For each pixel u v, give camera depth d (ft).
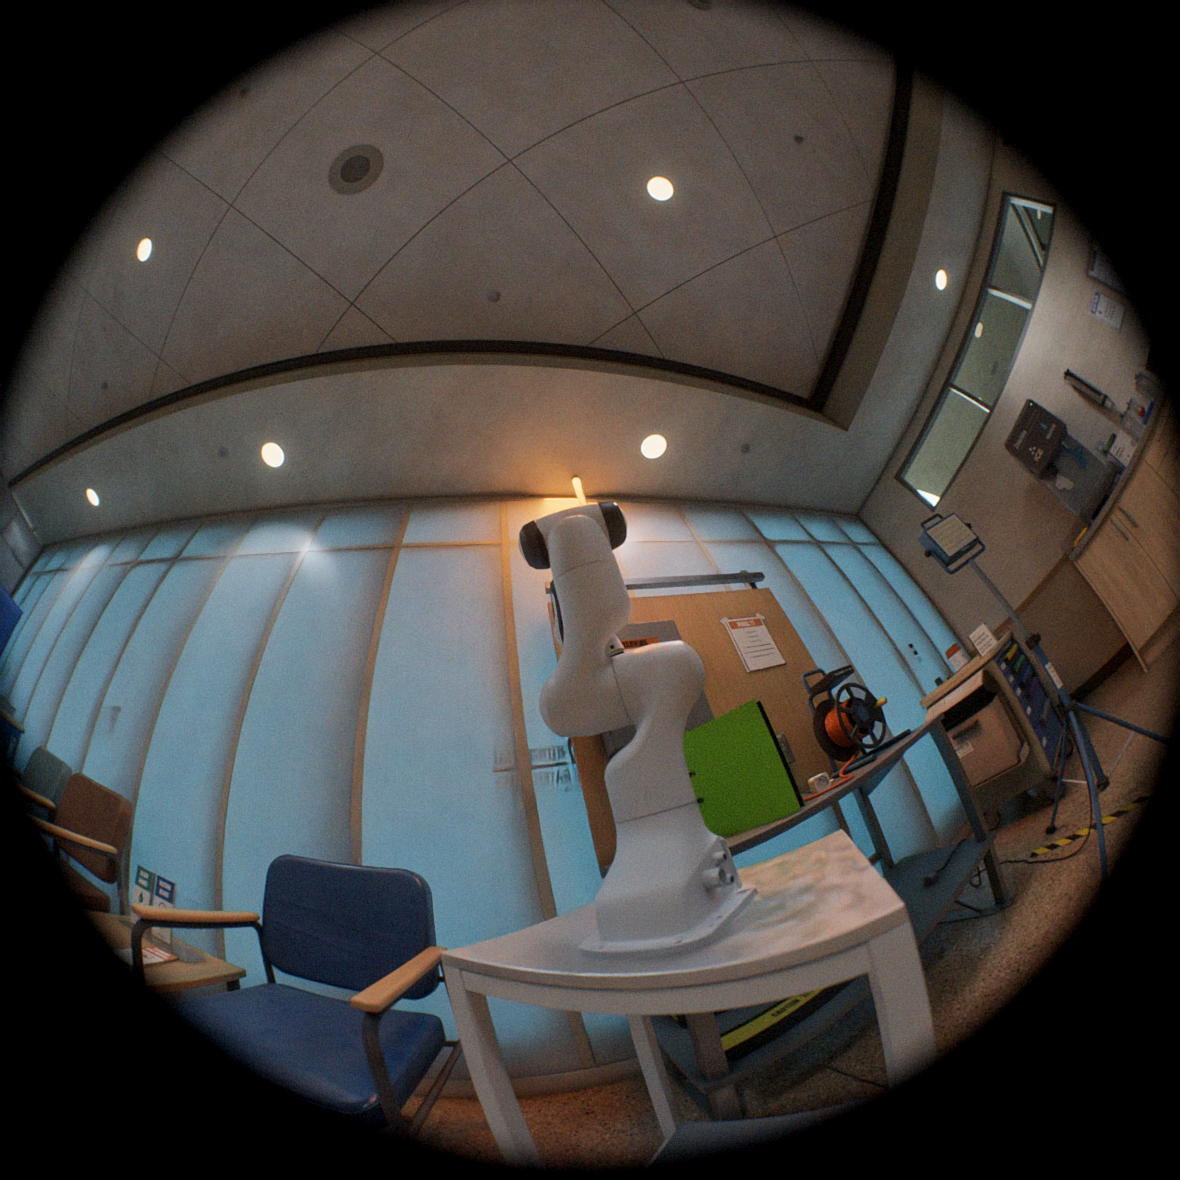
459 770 3.222
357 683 3.656
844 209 4.010
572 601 1.682
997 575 4.936
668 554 6.413
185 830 1.495
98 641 2.198
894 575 7.558
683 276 5.627
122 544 3.762
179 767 1.964
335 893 1.584
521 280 5.297
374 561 5.149
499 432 5.963
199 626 3.401
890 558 8.211
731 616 5.074
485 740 3.532
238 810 2.036
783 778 2.118
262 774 2.463
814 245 4.904
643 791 1.164
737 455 7.302
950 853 1.601
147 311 2.198
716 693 4.064
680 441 6.816
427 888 1.878
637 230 4.795
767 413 6.579
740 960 0.401
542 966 0.581
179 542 4.389
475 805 2.979
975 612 5.583
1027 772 1.729
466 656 4.275
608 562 1.754
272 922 1.093
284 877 1.493
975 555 2.572
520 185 3.791
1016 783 1.848
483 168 3.369
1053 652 3.143
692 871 0.820
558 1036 1.219
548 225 4.526
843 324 6.206
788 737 3.666
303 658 3.677
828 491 8.696
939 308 4.391
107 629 2.446
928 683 4.858
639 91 2.275
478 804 2.994
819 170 3.302
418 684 3.855
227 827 1.829
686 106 2.516
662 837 1.005
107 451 2.697
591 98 2.409
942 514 6.571
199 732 2.411
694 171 3.765
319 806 2.484
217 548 4.569
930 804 3.009
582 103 2.496
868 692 3.228
